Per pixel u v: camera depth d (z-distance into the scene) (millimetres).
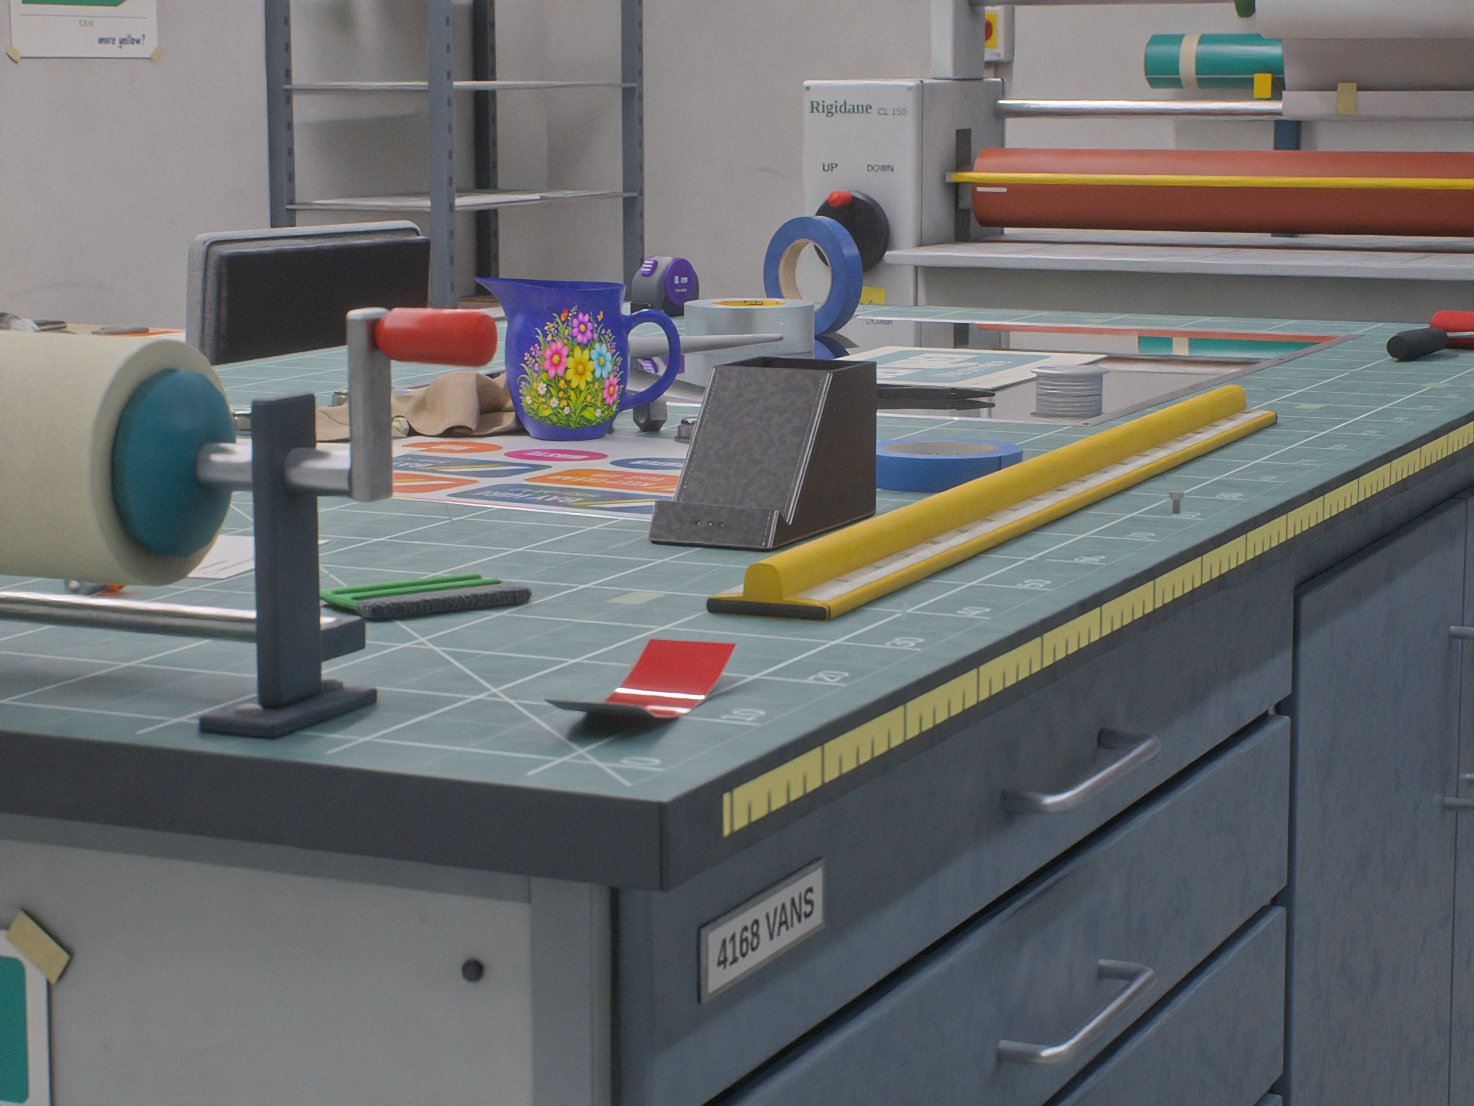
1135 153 4992
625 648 1608
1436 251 4828
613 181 7062
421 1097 1410
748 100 6894
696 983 1419
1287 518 2136
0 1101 1508
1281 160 4882
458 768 1338
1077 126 6587
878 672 1545
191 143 5864
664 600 1749
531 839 1305
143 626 1521
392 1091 1416
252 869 1431
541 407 2449
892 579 1771
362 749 1375
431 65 5914
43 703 1474
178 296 5856
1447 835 2898
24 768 1411
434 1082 1406
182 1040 1461
